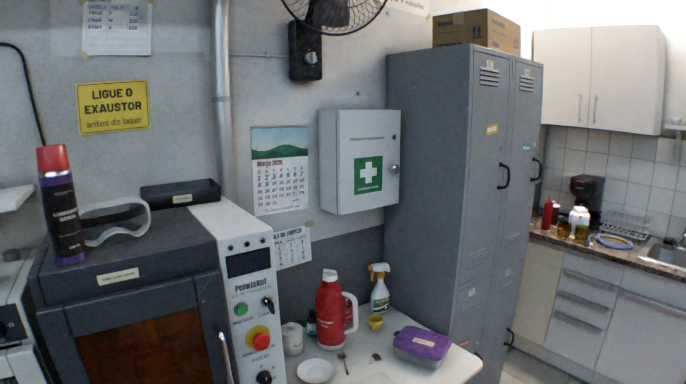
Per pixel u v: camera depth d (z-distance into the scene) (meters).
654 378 1.449
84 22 0.769
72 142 0.825
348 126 1.183
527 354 2.181
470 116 1.127
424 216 1.353
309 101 1.227
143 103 0.915
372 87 1.372
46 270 0.477
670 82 1.607
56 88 0.770
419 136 1.308
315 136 1.271
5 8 0.636
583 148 2.136
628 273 1.564
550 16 2.124
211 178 0.985
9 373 0.499
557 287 1.922
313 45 1.130
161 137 0.968
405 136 1.367
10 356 0.499
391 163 1.331
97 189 0.889
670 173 1.696
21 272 0.625
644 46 1.485
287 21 1.112
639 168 1.850
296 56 1.106
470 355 1.191
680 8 1.448
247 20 1.035
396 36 1.388
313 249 1.369
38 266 0.488
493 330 1.572
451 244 1.264
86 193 0.873
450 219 1.251
